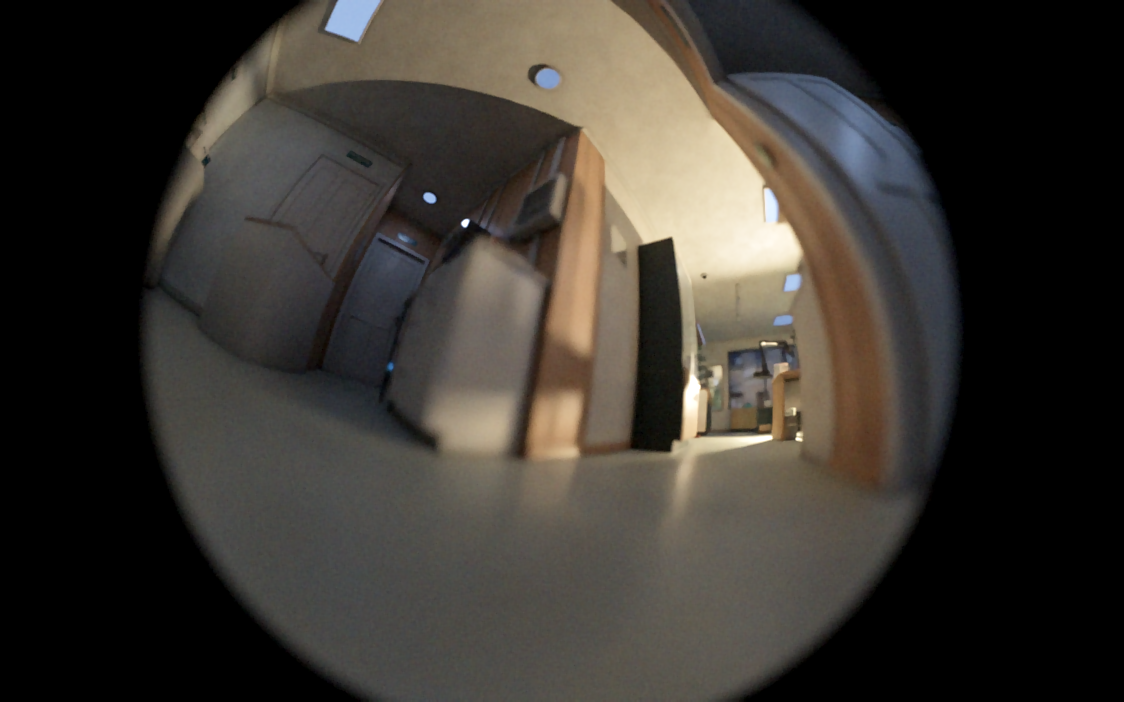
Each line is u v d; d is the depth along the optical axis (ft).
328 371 7.290
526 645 0.234
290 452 0.711
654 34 2.146
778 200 2.430
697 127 4.452
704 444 6.307
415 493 1.073
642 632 0.263
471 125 5.652
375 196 6.025
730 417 16.248
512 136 6.105
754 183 5.339
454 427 2.308
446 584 0.431
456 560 0.588
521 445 2.947
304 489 0.522
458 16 1.856
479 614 0.331
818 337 1.986
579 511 1.329
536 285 3.534
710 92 2.763
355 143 5.029
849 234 0.811
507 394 2.912
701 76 2.533
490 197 8.355
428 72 3.501
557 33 2.640
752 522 0.819
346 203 5.261
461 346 2.512
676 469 2.775
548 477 2.133
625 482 2.150
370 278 8.961
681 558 0.663
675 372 5.148
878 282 0.555
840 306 1.284
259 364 2.022
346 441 1.402
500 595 0.444
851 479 0.627
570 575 0.610
